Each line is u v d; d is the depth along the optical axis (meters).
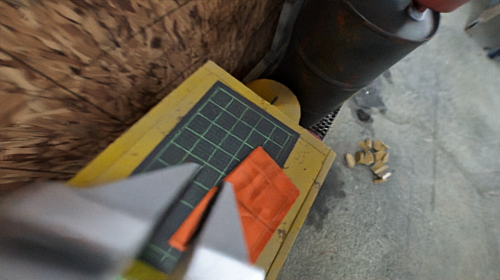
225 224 0.069
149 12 0.375
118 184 0.055
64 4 0.261
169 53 0.492
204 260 0.050
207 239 0.059
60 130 0.368
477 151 2.140
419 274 1.452
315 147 0.474
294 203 0.414
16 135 0.309
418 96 2.138
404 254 1.468
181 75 0.598
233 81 0.464
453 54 2.672
